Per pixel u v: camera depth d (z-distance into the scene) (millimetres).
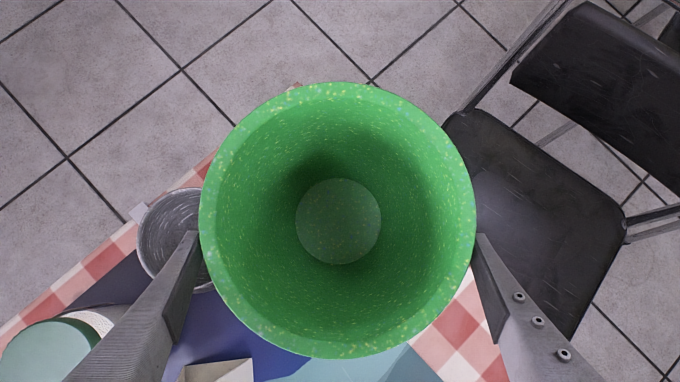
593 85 565
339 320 145
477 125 805
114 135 1198
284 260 184
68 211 1148
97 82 1223
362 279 189
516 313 108
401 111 133
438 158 136
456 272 129
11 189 1146
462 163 131
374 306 152
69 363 293
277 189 184
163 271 116
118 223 1153
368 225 226
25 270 1111
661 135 567
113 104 1215
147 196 1174
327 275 201
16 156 1164
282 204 199
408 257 169
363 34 1325
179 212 415
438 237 147
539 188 790
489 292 119
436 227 150
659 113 544
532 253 764
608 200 802
